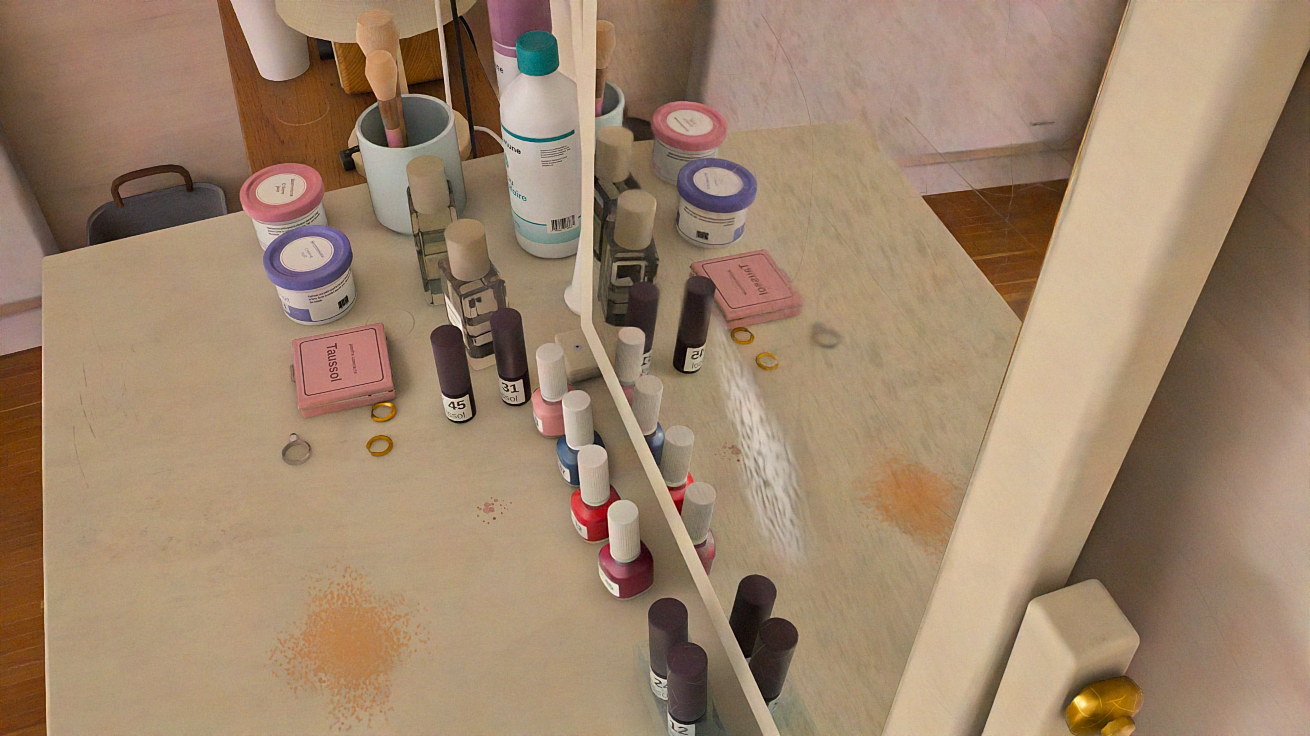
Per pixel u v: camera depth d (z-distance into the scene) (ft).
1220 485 1.216
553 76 2.888
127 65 5.693
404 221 3.222
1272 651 1.199
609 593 2.490
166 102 5.884
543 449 2.754
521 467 2.719
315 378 2.840
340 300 3.023
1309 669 1.151
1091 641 1.120
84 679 2.369
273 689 2.351
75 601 2.494
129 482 2.708
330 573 2.534
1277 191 1.040
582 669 2.371
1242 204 1.086
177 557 2.567
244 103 4.586
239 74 4.724
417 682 2.357
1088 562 1.499
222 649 2.413
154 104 5.870
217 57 5.819
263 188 3.172
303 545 2.584
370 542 2.586
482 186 3.409
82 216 6.141
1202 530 1.262
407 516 2.632
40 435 6.099
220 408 2.856
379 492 2.678
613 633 2.425
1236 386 1.156
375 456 2.745
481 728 2.289
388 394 2.842
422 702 2.328
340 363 2.872
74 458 2.758
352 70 4.495
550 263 3.183
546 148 2.933
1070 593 1.156
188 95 5.899
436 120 3.257
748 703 2.315
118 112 5.834
